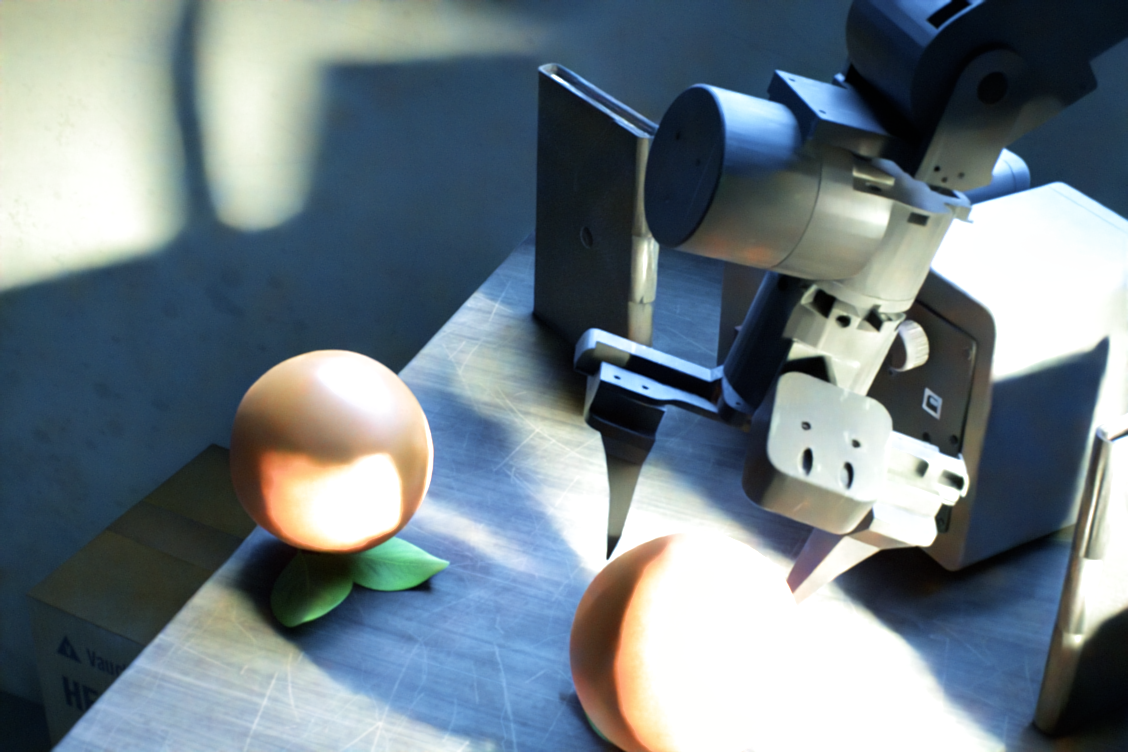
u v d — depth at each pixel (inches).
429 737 32.75
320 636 34.94
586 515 38.40
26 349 66.43
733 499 39.01
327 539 34.72
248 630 35.01
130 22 57.71
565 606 35.92
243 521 59.65
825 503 27.09
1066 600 31.72
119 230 62.02
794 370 29.28
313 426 34.13
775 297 29.38
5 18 59.50
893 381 36.72
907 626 35.67
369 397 34.69
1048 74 27.34
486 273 57.28
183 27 57.05
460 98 54.61
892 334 29.50
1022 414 35.24
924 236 28.35
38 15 58.93
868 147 27.52
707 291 46.31
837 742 32.92
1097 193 48.67
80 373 65.96
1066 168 48.67
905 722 33.39
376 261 58.62
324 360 35.11
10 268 64.80
